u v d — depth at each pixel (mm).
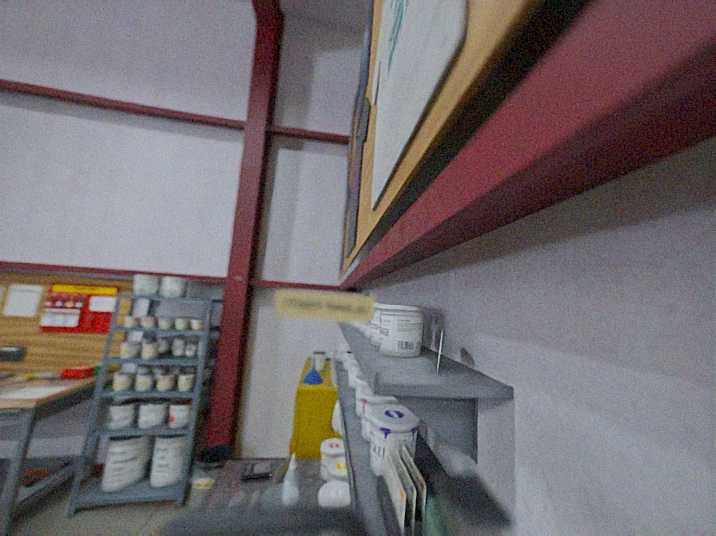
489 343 527
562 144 157
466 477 224
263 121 2785
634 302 290
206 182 2949
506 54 559
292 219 3025
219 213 2928
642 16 122
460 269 670
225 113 3067
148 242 2801
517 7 186
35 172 2749
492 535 188
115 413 2204
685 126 226
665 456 260
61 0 2979
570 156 168
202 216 2902
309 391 1786
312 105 3216
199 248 2859
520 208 411
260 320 2855
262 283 2709
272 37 2886
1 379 2292
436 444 718
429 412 544
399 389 425
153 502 2215
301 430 1751
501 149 210
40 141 2788
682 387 251
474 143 252
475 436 541
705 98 198
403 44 498
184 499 2251
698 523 237
